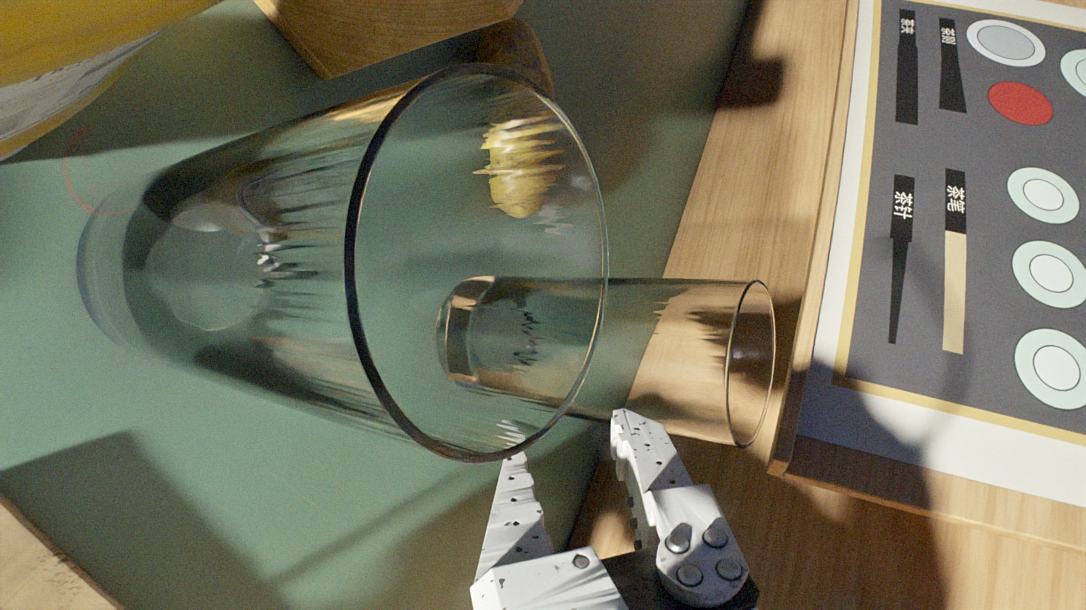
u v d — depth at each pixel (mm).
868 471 251
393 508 267
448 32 179
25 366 147
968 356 267
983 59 369
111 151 163
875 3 420
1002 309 275
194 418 191
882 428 259
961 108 349
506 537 159
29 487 148
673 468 180
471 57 292
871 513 313
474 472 312
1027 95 344
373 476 256
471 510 312
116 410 169
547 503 371
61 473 155
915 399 262
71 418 158
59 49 52
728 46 611
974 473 239
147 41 99
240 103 197
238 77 195
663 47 476
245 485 207
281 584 220
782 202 474
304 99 218
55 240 152
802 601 305
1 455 142
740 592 136
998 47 373
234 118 196
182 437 187
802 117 518
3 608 133
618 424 205
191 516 190
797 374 267
